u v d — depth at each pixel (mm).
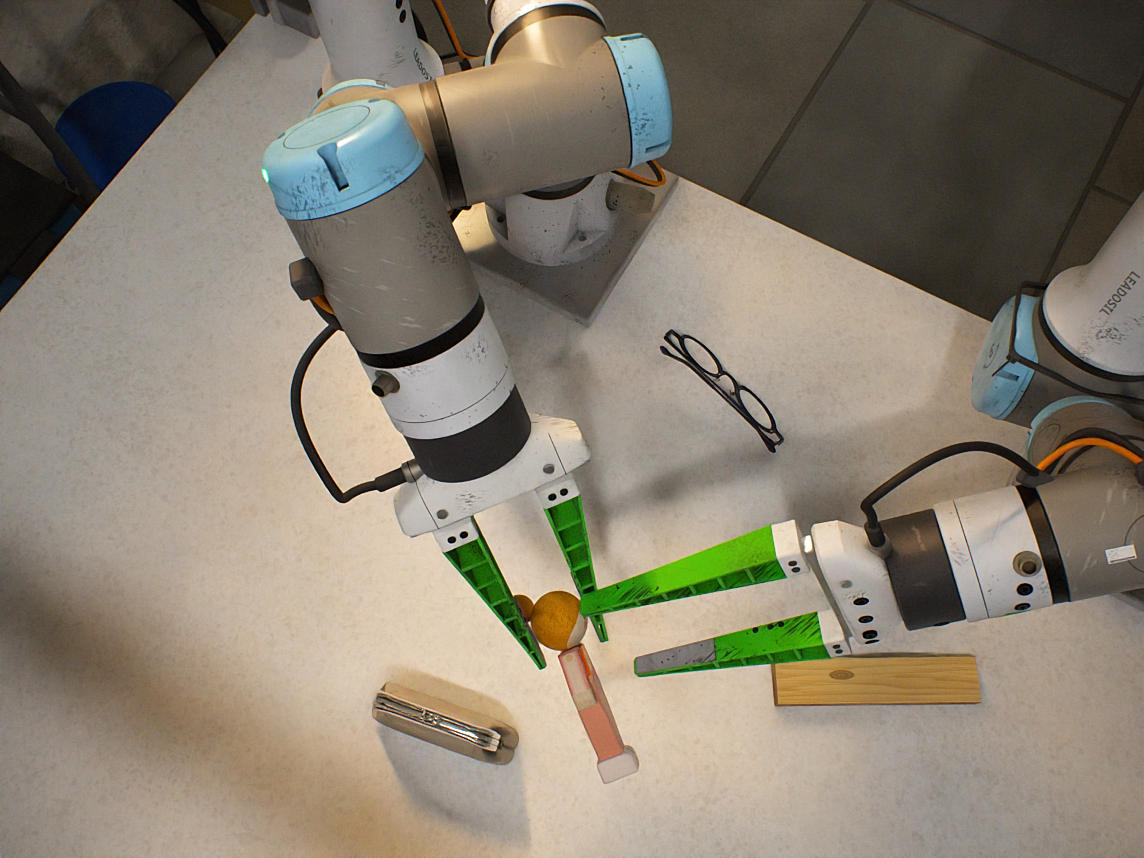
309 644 815
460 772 778
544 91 464
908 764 773
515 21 484
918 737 779
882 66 1978
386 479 485
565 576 830
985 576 482
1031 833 754
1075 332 630
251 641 817
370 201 381
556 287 905
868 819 760
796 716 787
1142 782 764
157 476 869
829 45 1999
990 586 483
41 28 1727
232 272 939
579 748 782
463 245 923
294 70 1020
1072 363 638
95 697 804
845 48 1996
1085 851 748
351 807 771
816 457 862
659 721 788
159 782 780
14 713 801
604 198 877
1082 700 786
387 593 829
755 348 899
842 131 1926
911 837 754
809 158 1906
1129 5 2017
